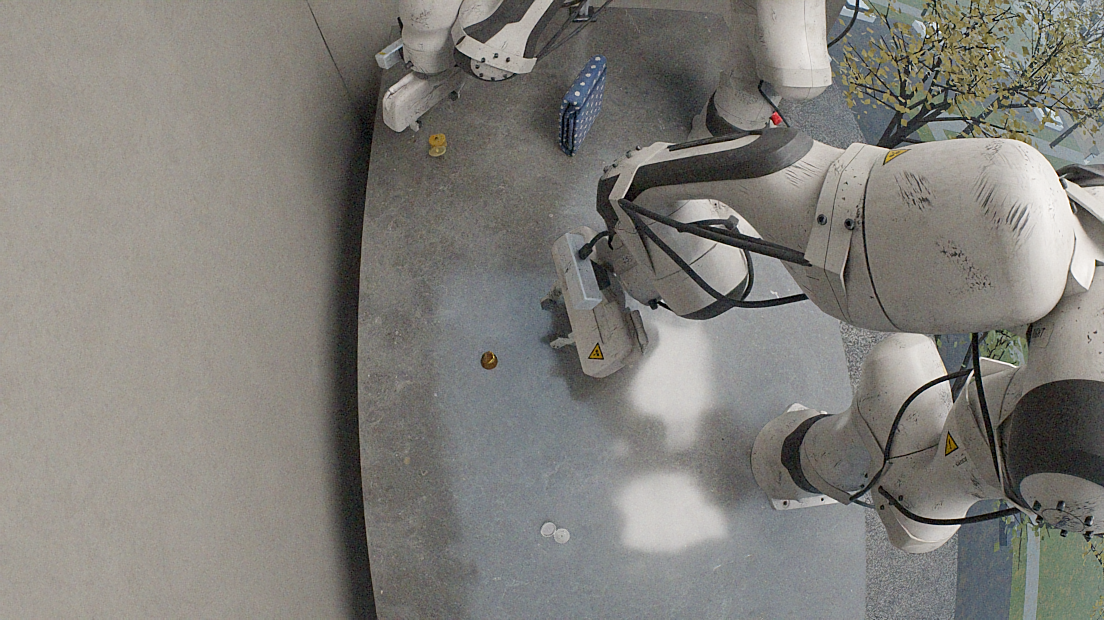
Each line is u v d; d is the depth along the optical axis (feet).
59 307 1.008
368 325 2.566
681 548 2.185
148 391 1.491
